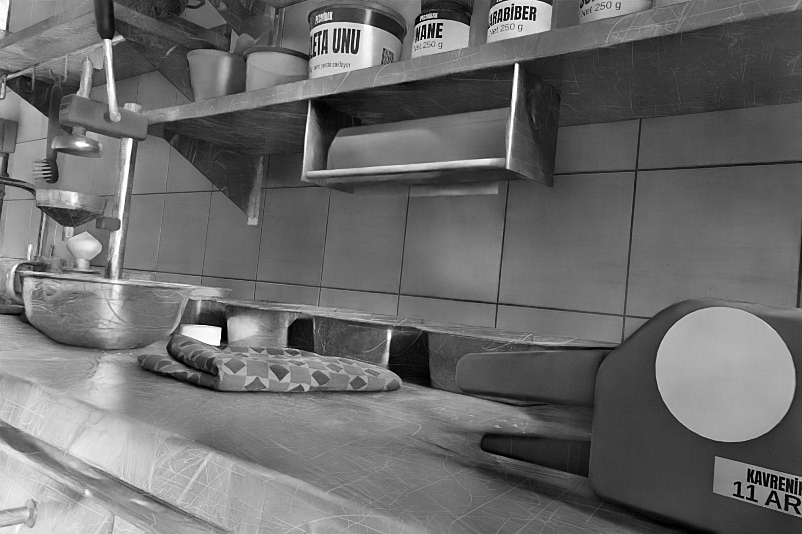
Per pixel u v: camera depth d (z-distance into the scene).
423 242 1.134
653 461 0.321
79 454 0.469
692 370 0.310
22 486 0.584
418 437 0.458
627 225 0.910
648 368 0.327
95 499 0.346
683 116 0.877
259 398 0.551
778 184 0.798
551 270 0.975
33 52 1.721
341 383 0.618
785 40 0.628
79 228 1.963
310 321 0.910
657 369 0.322
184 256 1.597
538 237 0.994
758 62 0.684
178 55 1.545
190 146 1.314
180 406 0.486
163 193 1.689
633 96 0.821
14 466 0.598
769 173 0.806
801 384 0.278
